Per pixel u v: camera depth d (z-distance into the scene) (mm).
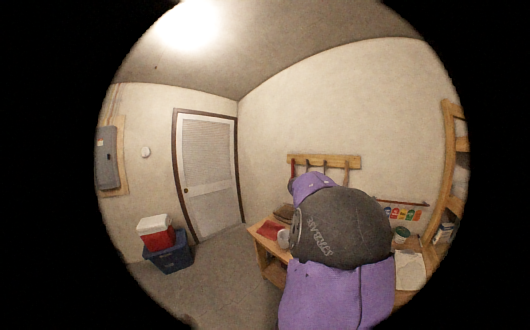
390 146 416
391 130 399
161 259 371
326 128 678
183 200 942
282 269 691
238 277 683
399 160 383
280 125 955
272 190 1116
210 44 399
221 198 1411
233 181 1581
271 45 533
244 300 433
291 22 323
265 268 696
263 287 606
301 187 140
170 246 527
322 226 52
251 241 1290
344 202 58
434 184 213
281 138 962
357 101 507
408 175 345
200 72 669
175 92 730
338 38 393
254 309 356
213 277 598
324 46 503
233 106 1452
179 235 732
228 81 947
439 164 189
